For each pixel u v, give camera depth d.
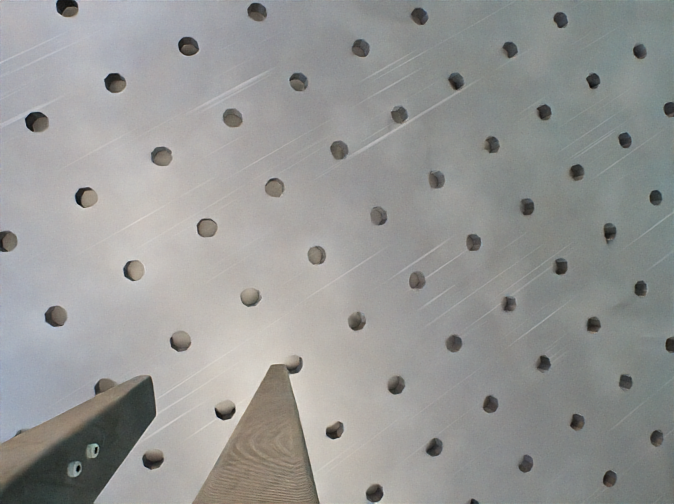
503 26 0.369
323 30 0.339
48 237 0.298
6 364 0.291
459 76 0.363
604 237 0.383
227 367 0.319
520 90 0.371
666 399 0.391
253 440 0.082
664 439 0.390
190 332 0.314
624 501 0.380
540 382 0.368
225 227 0.321
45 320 0.297
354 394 0.337
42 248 0.297
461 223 0.357
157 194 0.313
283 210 0.330
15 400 0.292
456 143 0.358
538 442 0.366
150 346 0.309
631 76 0.393
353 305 0.338
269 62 0.330
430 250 0.352
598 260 0.381
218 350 0.318
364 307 0.340
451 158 0.357
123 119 0.309
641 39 0.396
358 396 0.337
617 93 0.390
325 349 0.333
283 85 0.332
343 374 0.335
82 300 0.301
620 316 0.384
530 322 0.367
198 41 0.321
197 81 0.320
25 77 0.298
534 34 0.375
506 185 0.366
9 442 0.091
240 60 0.326
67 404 0.298
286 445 0.079
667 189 0.397
